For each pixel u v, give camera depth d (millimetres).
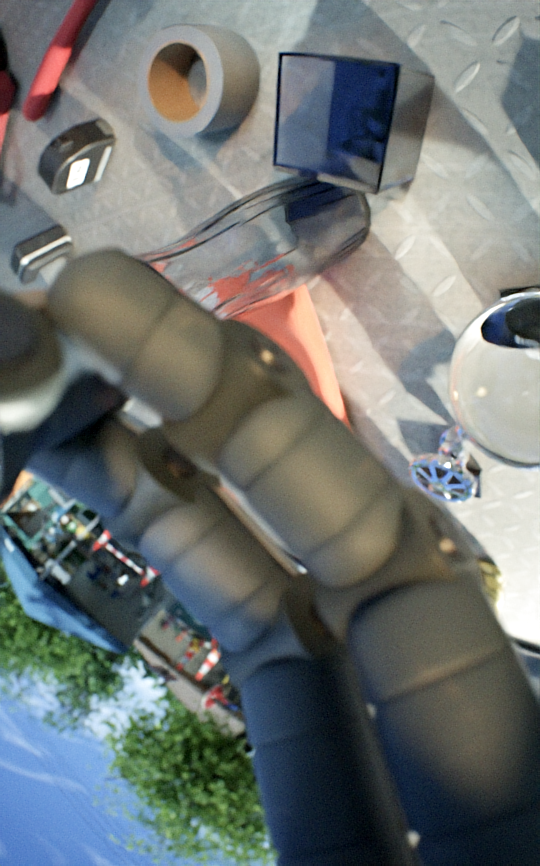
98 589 8799
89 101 338
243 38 223
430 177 243
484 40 154
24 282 535
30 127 412
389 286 325
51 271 533
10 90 349
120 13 238
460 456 334
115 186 416
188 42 207
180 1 214
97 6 236
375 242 304
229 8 208
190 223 398
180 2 214
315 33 202
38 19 265
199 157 332
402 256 299
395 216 279
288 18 200
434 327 326
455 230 260
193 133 266
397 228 285
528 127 181
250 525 53
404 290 319
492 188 224
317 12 188
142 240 457
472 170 223
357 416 456
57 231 522
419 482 355
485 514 436
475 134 204
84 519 6646
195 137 317
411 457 448
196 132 265
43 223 557
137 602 8320
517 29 136
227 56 214
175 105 276
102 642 6986
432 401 380
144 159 365
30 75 340
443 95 196
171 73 257
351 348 395
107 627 7922
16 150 463
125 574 7261
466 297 291
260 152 299
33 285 733
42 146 429
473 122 199
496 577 466
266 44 223
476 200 236
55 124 387
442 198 249
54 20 262
